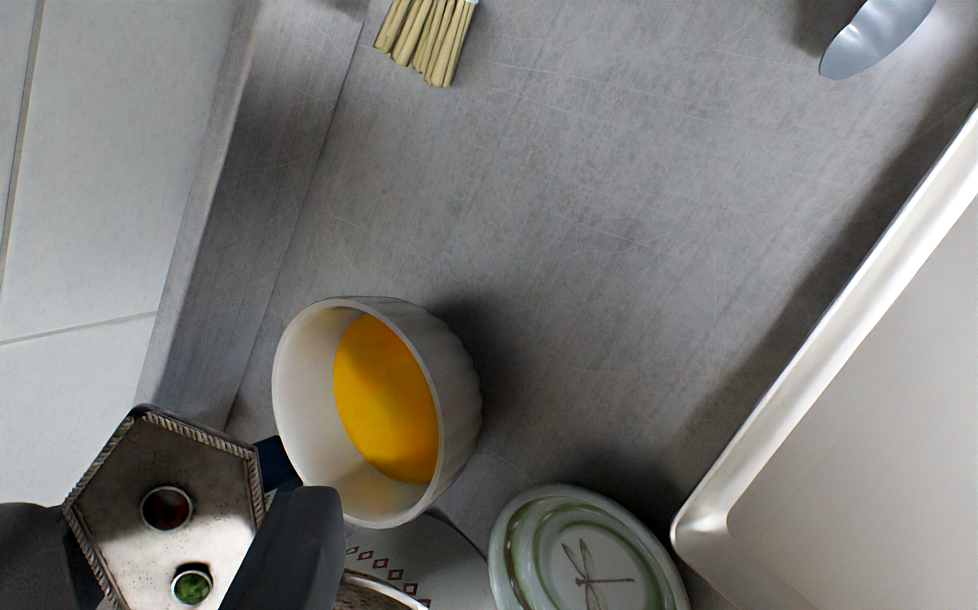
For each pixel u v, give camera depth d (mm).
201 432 130
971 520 254
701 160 286
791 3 260
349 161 385
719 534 304
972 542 255
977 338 244
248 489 133
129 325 397
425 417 355
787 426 282
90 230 344
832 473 277
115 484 129
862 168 257
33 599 65
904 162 250
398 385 361
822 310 272
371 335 365
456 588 360
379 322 361
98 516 129
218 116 343
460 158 347
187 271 377
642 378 316
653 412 316
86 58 295
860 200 259
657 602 318
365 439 381
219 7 325
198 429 130
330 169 394
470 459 376
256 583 110
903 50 244
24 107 289
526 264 337
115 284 374
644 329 311
